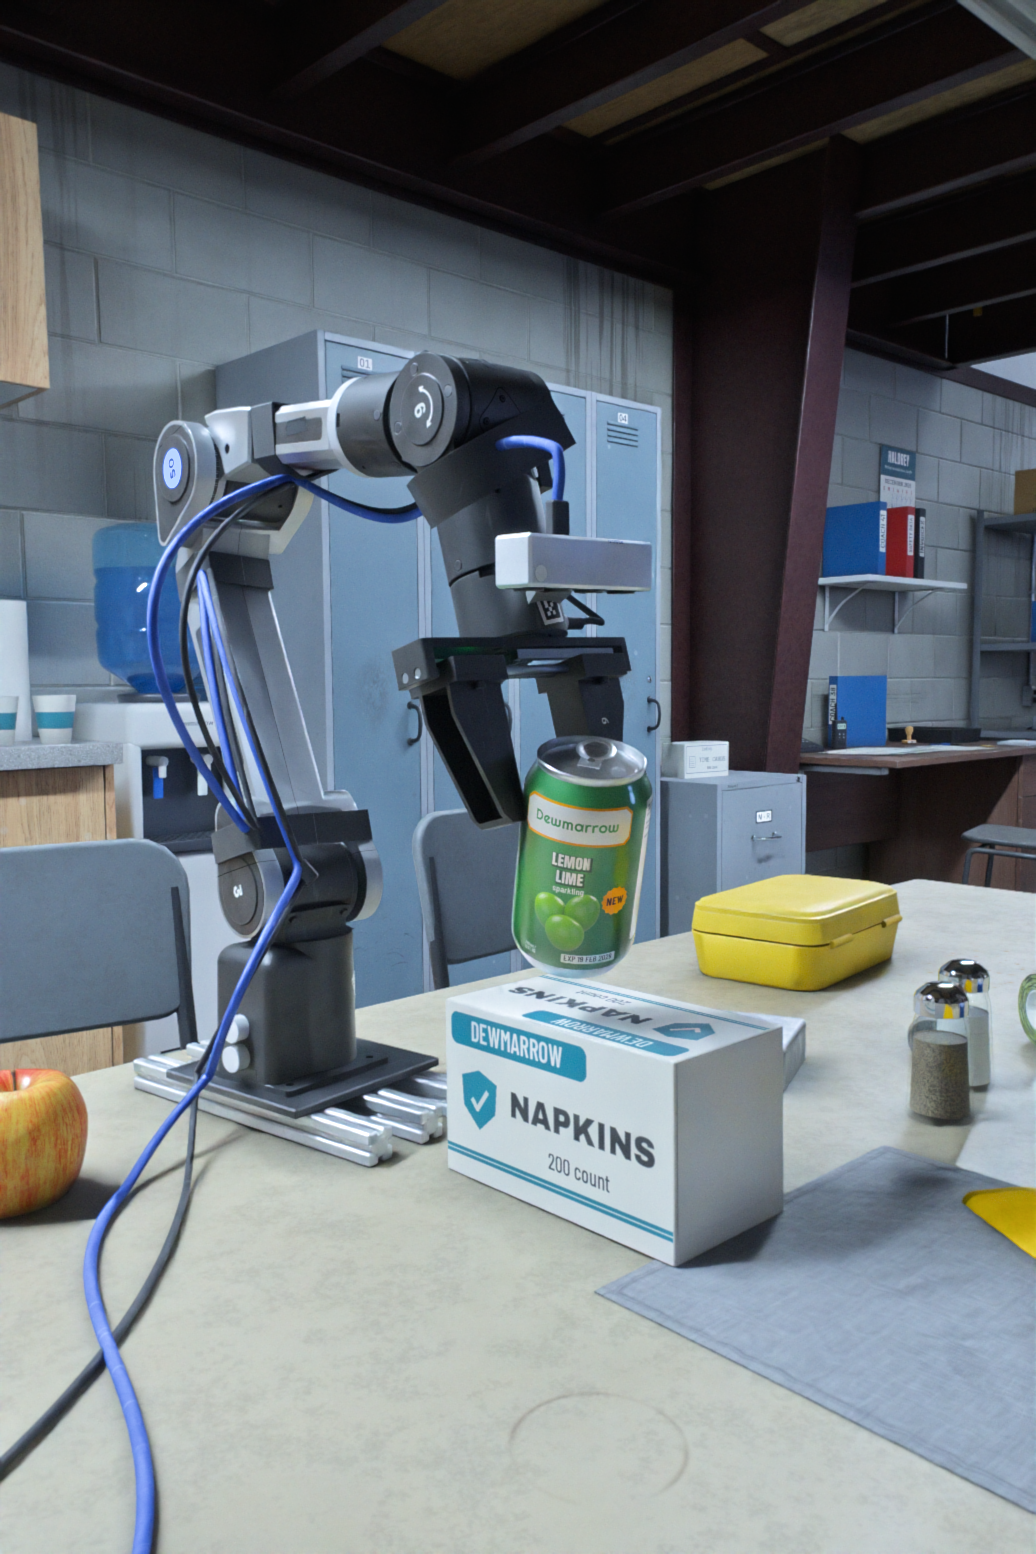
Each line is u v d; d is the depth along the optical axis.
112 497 2.977
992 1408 0.479
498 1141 0.677
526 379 0.657
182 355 3.084
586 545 0.599
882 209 3.967
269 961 0.767
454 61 3.423
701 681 4.478
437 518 0.644
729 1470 0.444
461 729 0.597
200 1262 0.602
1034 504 5.828
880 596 5.418
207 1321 0.548
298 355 2.869
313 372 2.830
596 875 0.600
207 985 2.781
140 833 2.654
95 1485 0.439
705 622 4.449
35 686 2.877
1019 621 6.356
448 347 3.667
